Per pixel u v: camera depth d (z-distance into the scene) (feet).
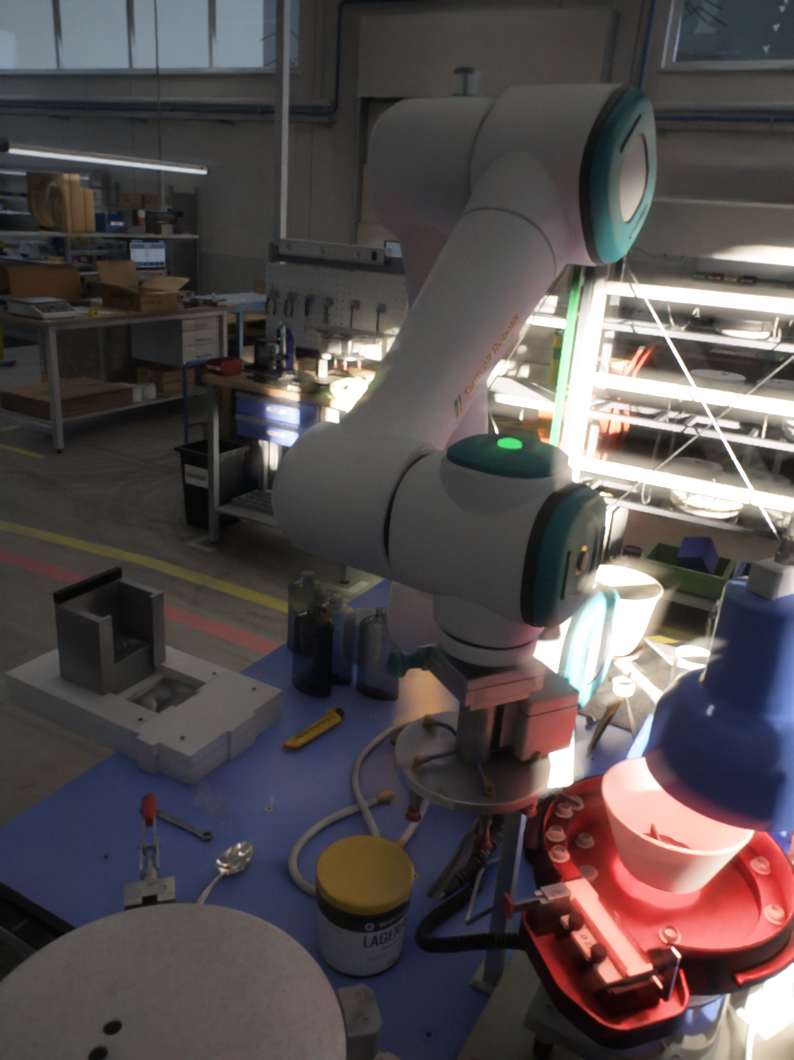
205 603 12.694
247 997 2.603
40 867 3.978
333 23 25.982
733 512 12.654
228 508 14.724
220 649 11.433
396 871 3.541
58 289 20.190
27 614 11.989
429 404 2.806
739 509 12.715
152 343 22.536
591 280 12.153
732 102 21.340
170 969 2.678
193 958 2.722
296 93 27.239
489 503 2.336
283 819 4.397
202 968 2.689
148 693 5.178
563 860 2.884
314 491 2.633
